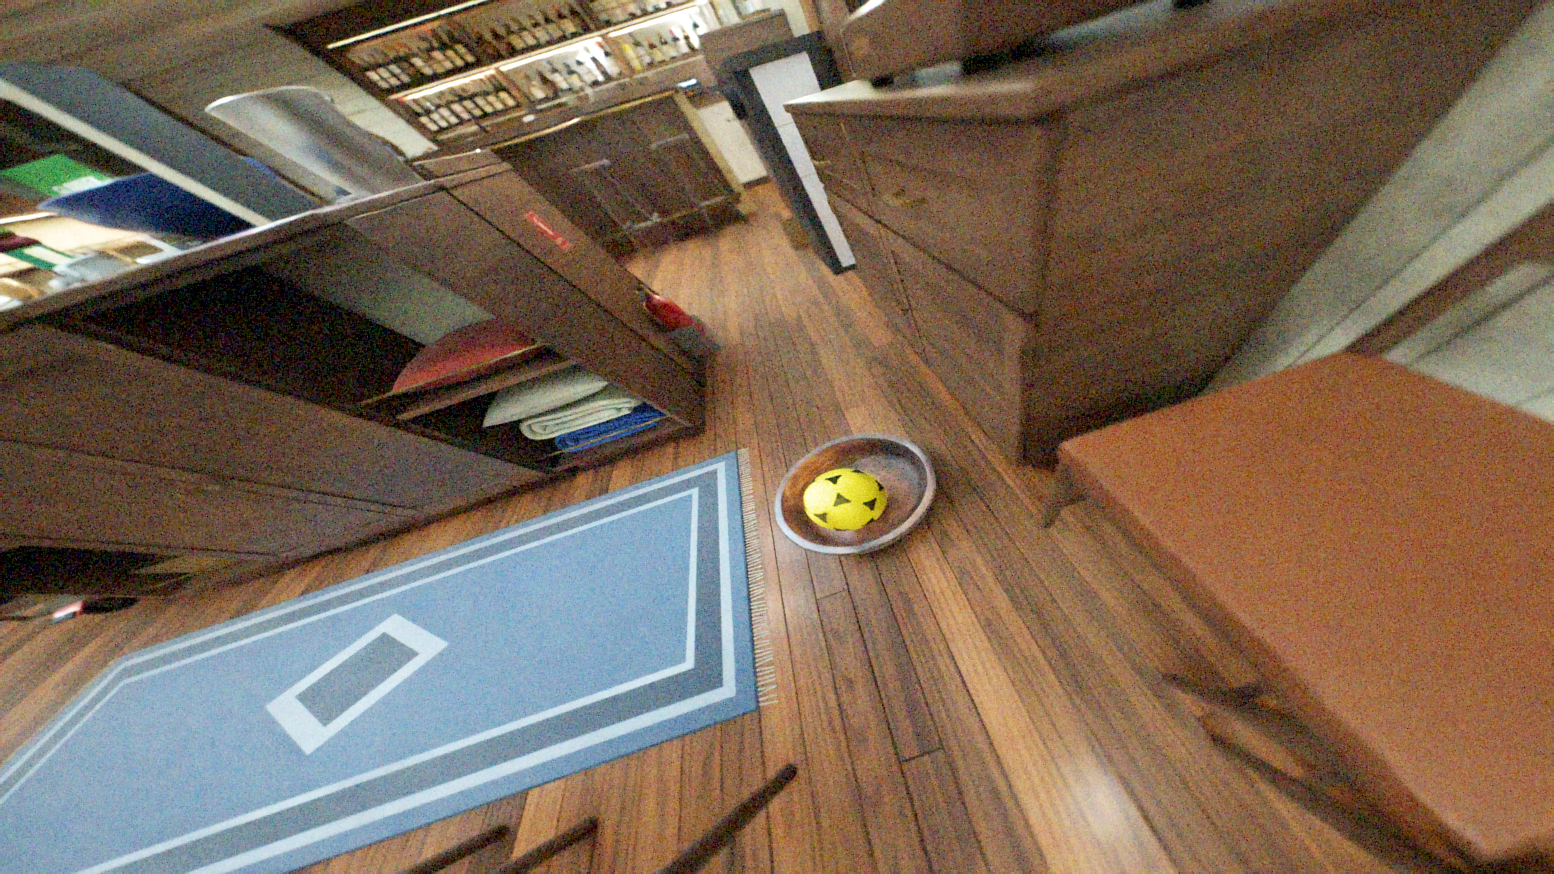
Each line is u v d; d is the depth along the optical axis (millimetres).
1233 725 540
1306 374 413
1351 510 310
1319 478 334
